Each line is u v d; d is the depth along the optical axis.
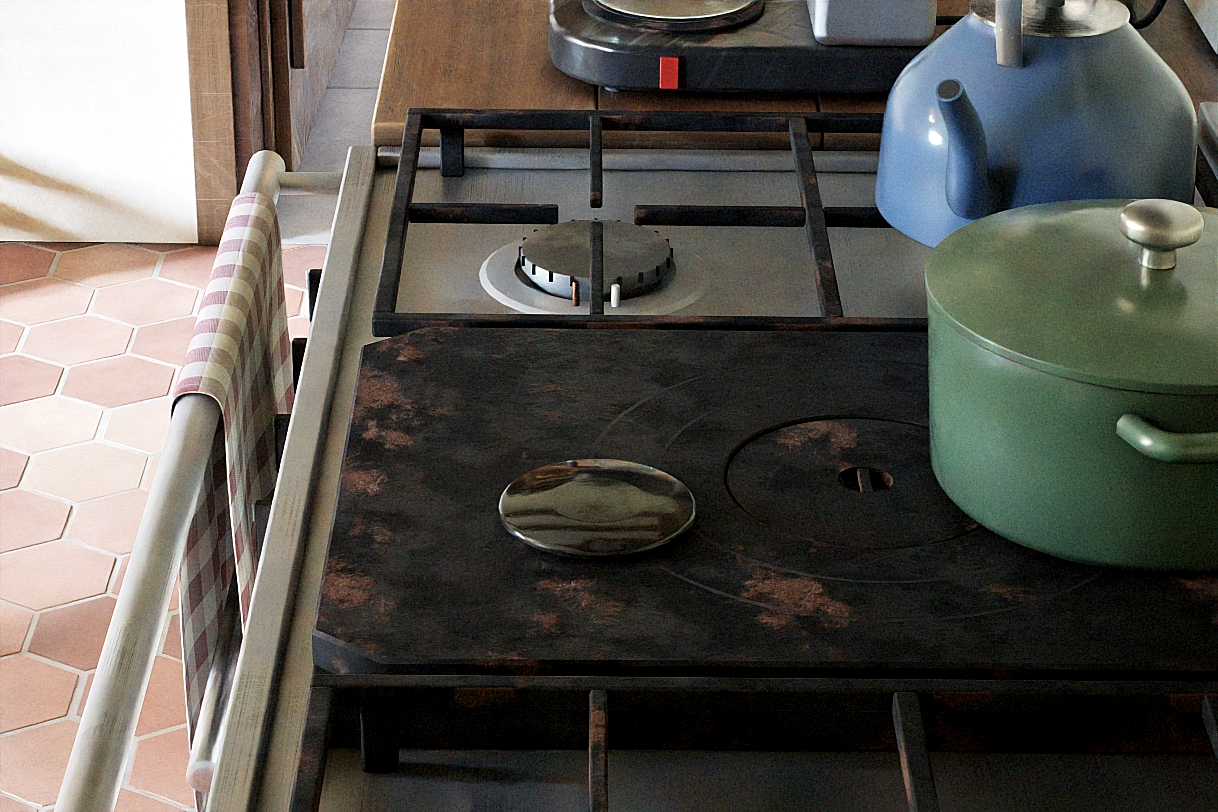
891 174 1.688
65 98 3.915
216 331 1.624
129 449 3.434
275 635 1.329
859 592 1.303
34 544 3.216
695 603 1.292
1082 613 1.288
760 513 1.373
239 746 1.243
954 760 1.262
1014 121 1.621
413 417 1.460
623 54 1.943
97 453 3.422
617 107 1.946
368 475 1.402
